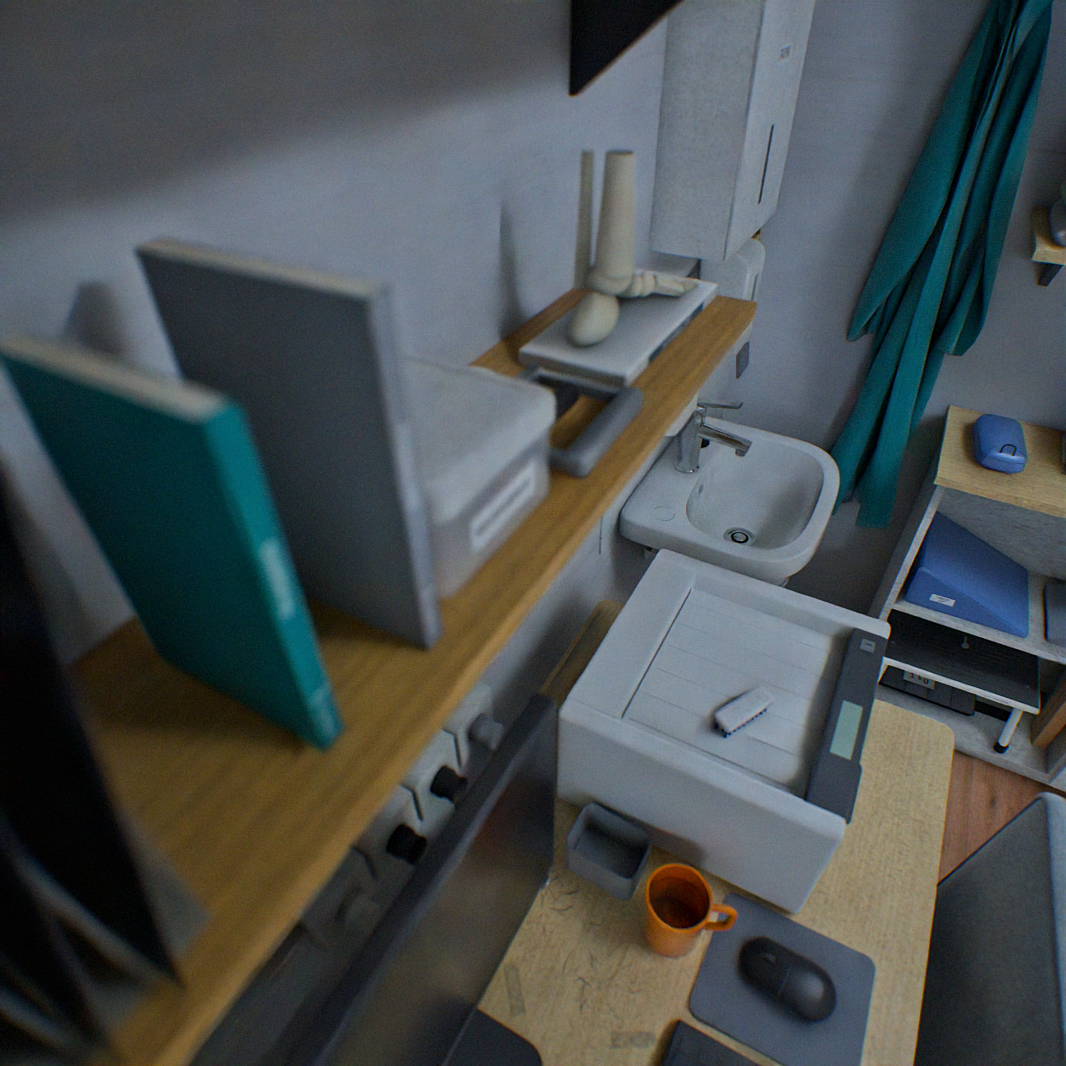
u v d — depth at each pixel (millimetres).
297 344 321
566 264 845
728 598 1064
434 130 564
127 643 433
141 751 373
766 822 788
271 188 446
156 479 284
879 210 1495
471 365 715
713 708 916
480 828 541
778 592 1026
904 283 1465
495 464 440
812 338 1725
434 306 639
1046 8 1120
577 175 800
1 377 341
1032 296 1445
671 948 821
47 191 333
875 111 1396
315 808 348
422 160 563
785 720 900
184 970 291
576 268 687
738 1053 759
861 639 959
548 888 914
